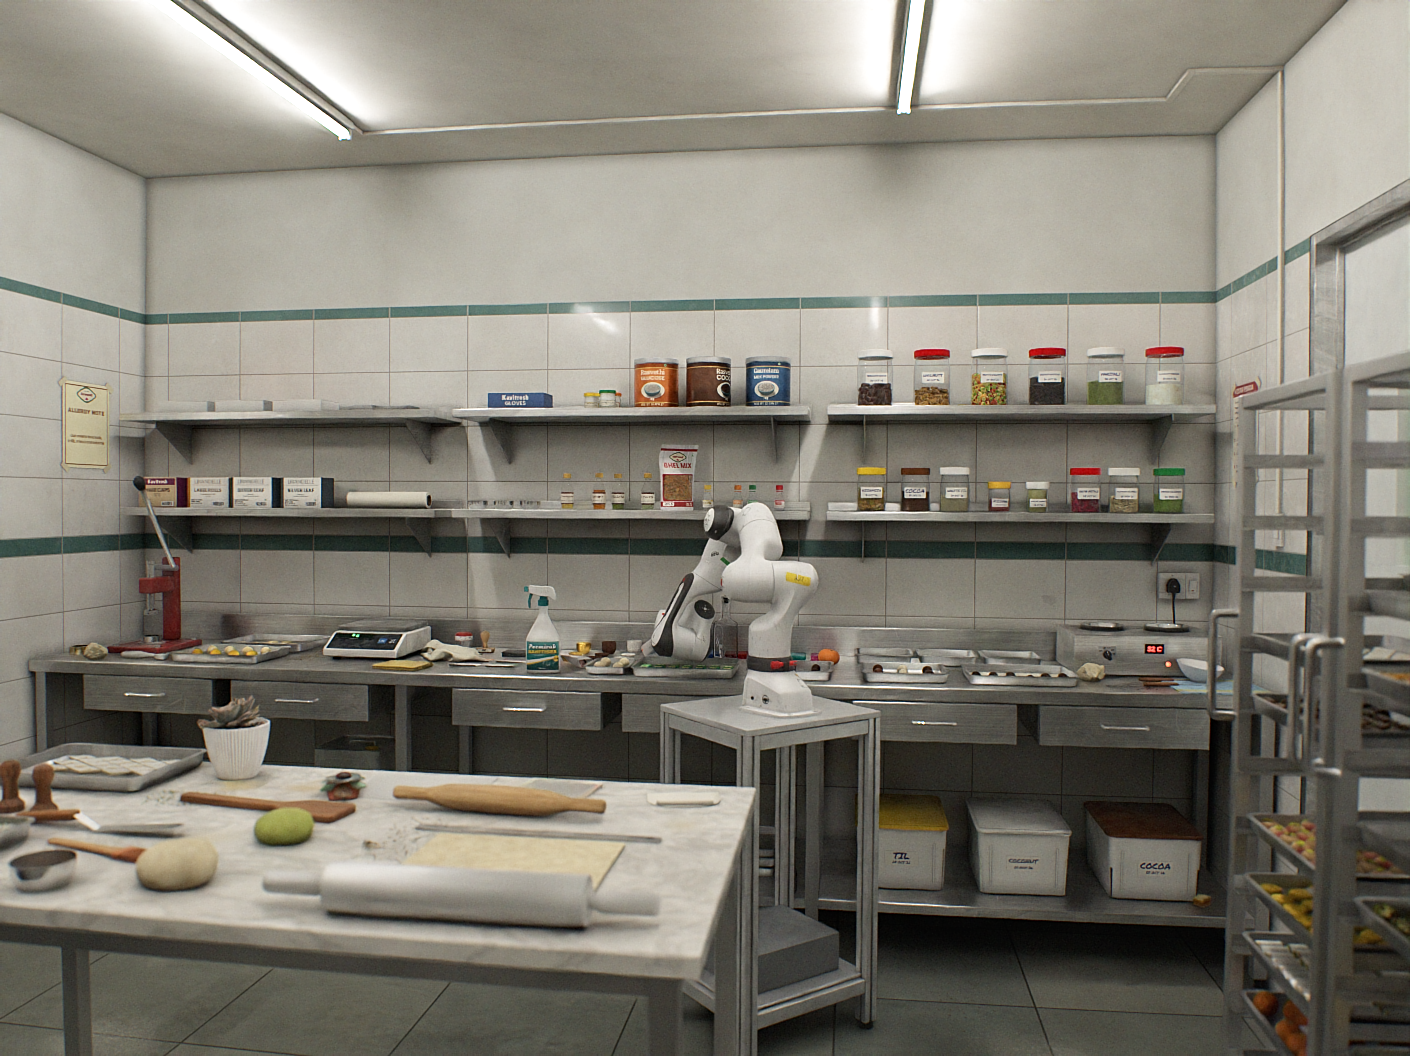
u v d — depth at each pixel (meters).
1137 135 3.544
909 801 3.486
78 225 3.701
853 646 3.704
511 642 3.874
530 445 3.871
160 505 3.880
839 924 3.528
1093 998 2.982
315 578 3.998
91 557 3.793
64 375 3.648
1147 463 3.576
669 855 1.608
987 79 3.092
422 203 3.909
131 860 1.545
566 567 3.862
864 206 3.688
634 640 3.753
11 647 3.418
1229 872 1.871
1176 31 2.746
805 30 2.780
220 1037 2.728
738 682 3.164
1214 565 3.537
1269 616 3.059
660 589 3.816
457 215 3.892
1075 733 3.030
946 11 2.660
